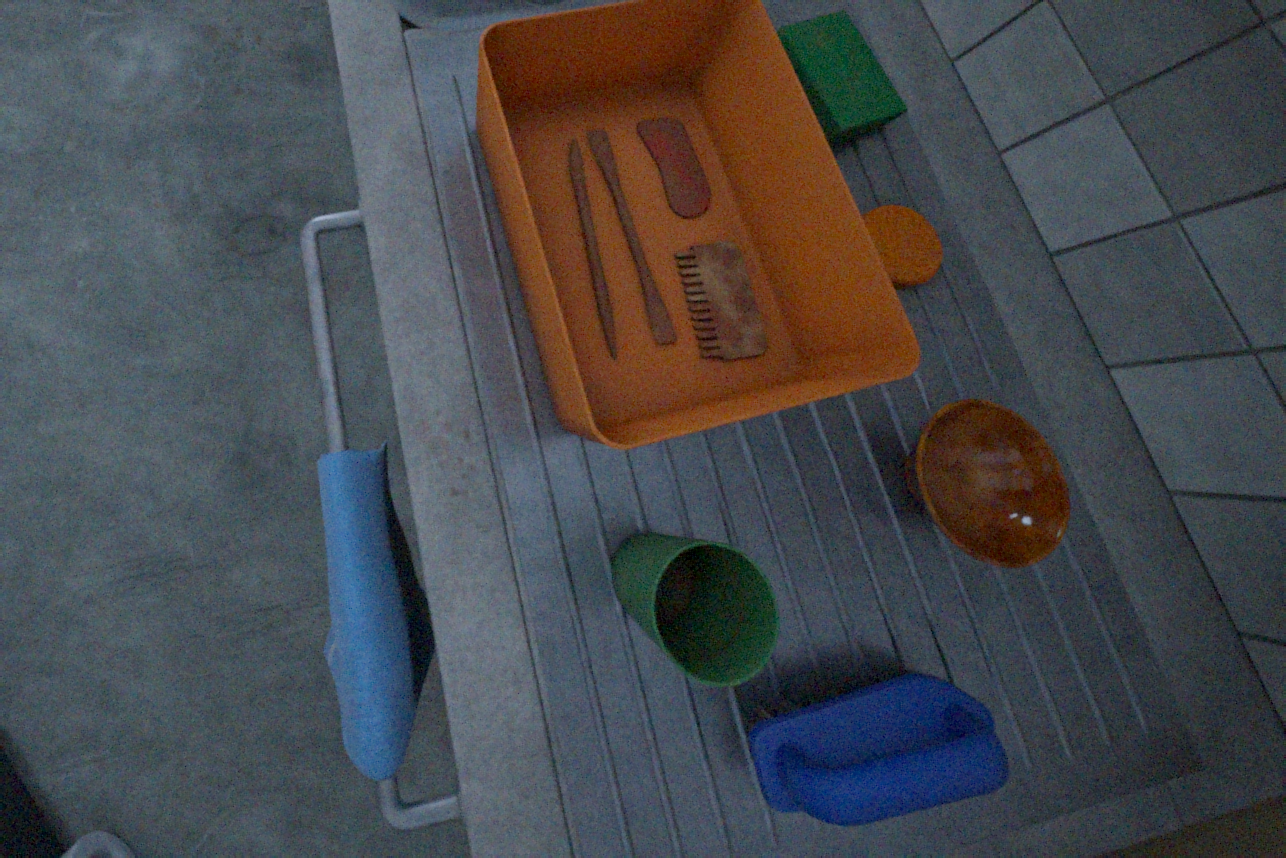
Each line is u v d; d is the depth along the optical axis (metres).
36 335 1.357
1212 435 0.458
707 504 0.477
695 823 0.412
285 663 1.180
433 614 0.449
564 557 0.459
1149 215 0.476
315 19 1.642
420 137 0.570
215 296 1.400
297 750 1.137
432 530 0.467
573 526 0.468
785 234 0.495
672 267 0.529
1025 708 0.440
